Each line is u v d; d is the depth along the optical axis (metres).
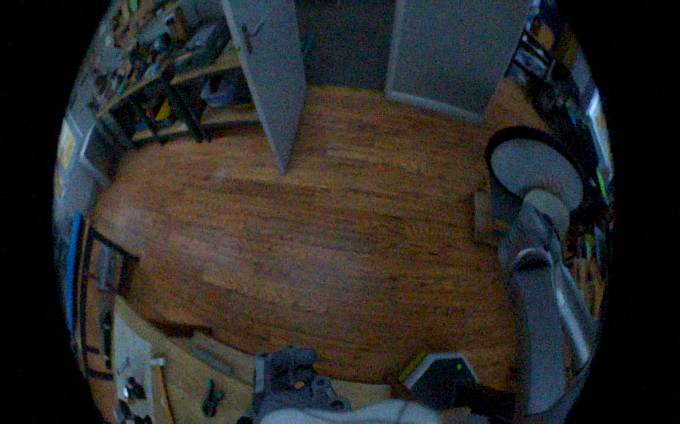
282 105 1.500
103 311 1.100
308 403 0.093
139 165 1.975
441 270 1.421
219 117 1.688
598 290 0.377
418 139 1.807
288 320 1.365
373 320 1.343
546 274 0.142
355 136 1.834
